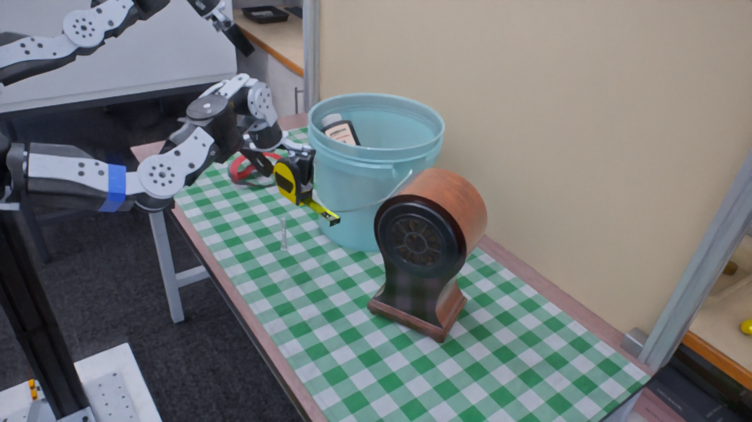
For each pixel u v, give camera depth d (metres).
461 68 1.216
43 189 0.617
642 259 0.976
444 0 1.198
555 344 1.022
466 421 0.865
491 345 1.008
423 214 0.862
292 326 1.012
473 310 1.084
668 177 0.891
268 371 1.820
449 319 1.007
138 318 1.979
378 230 0.930
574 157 1.034
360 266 1.176
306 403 0.873
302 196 0.999
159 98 3.416
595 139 0.984
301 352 0.961
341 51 1.614
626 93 0.909
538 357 0.991
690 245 0.894
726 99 0.785
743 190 0.774
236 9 2.744
